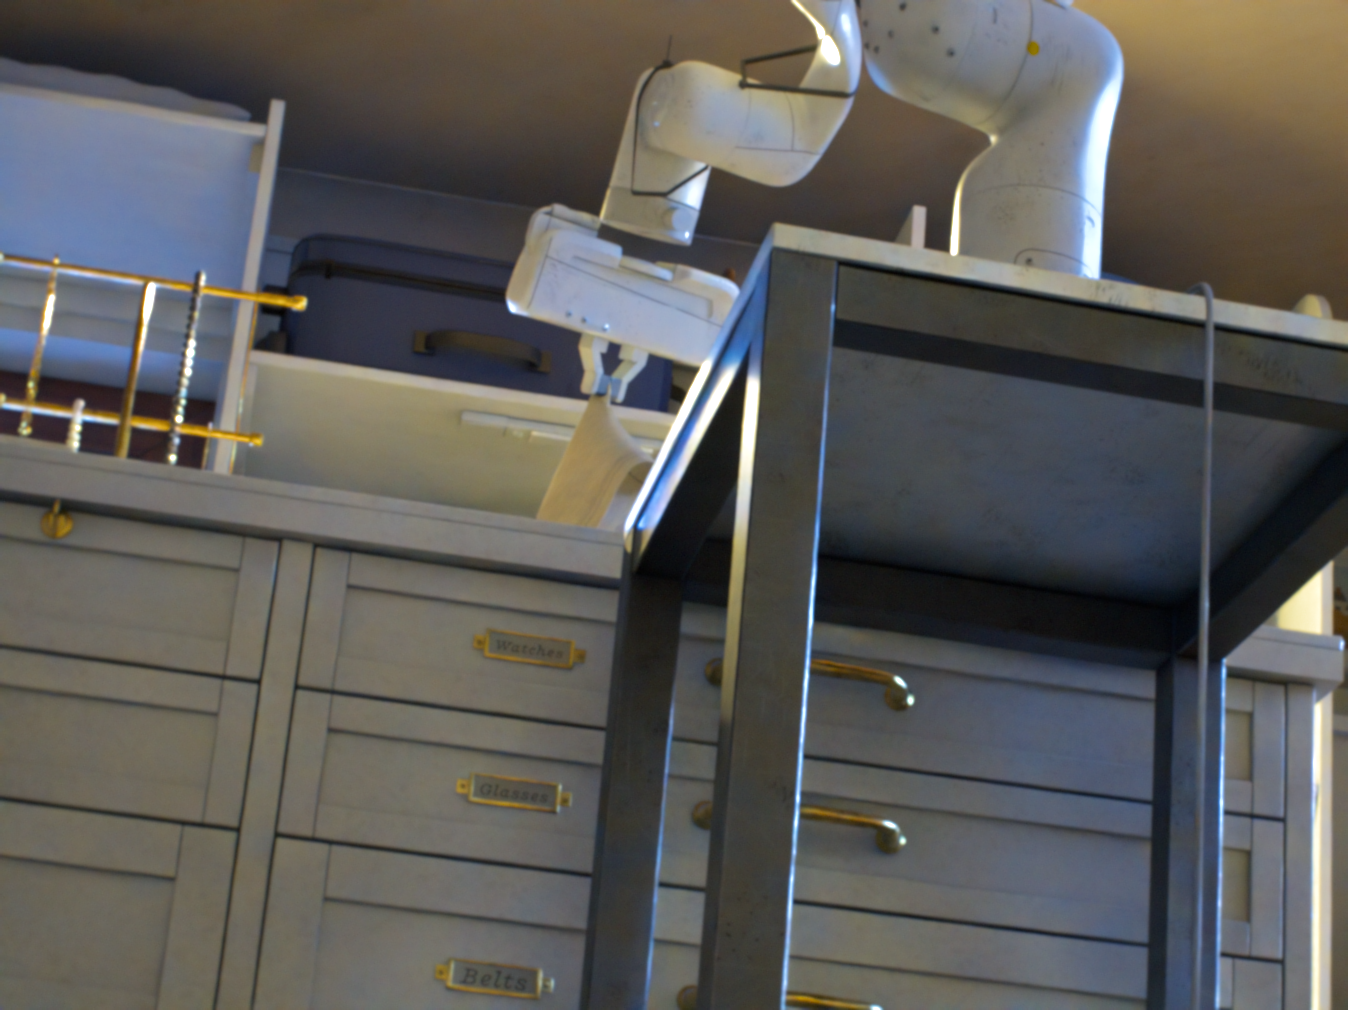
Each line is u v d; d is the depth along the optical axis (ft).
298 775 6.756
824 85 8.065
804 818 6.835
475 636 6.979
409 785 6.822
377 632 6.936
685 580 6.798
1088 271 6.447
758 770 5.202
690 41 14.419
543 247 8.085
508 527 7.024
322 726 6.808
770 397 5.462
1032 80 6.570
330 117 15.299
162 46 14.771
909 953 6.910
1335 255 15.914
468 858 6.780
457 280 14.130
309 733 6.796
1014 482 6.464
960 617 6.917
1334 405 5.740
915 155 15.261
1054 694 7.239
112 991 6.496
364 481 14.778
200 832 6.662
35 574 6.813
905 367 5.992
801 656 5.296
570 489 8.091
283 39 14.641
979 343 5.609
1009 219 6.429
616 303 8.217
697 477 6.250
